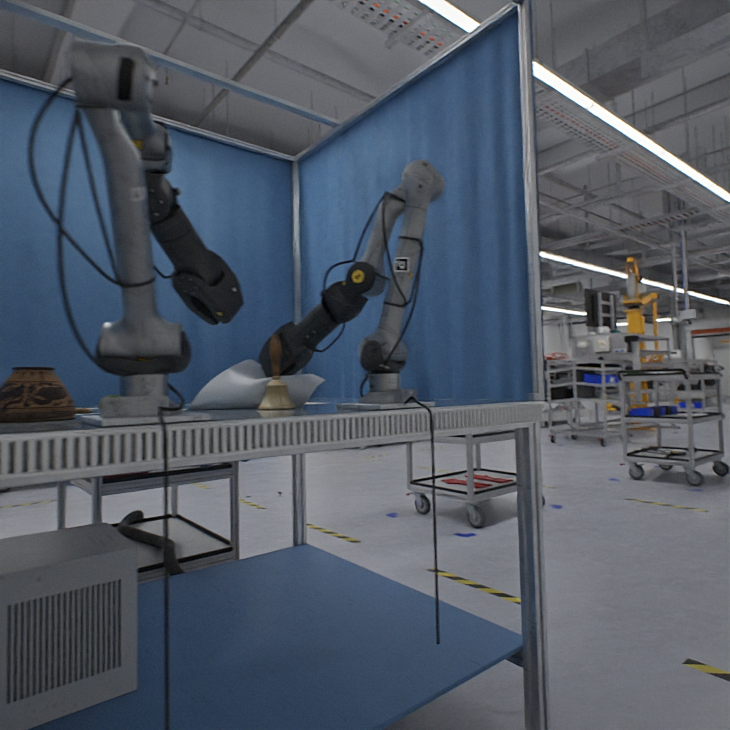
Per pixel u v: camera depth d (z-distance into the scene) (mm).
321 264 2061
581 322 22612
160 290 1830
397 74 5955
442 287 1540
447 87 1532
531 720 1210
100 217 608
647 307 19329
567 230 12264
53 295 1619
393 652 1208
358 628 1331
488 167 1406
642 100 6628
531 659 1219
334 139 1996
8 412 792
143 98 563
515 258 1324
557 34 5331
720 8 4026
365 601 1497
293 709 1002
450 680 1089
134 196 624
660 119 6679
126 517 2481
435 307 1554
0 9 4810
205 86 6106
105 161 598
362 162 1855
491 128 1394
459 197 1476
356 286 1036
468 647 1223
